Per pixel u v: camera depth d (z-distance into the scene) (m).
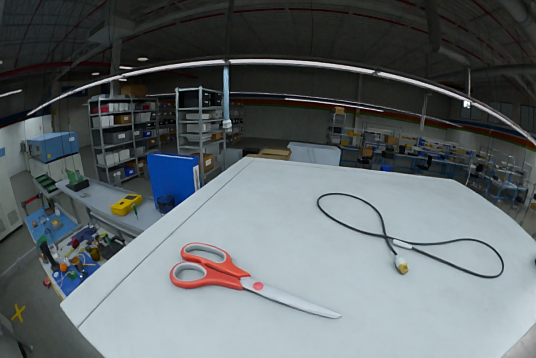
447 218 0.316
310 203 0.394
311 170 0.626
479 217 0.298
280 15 5.269
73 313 0.077
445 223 0.298
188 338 0.114
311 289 0.184
